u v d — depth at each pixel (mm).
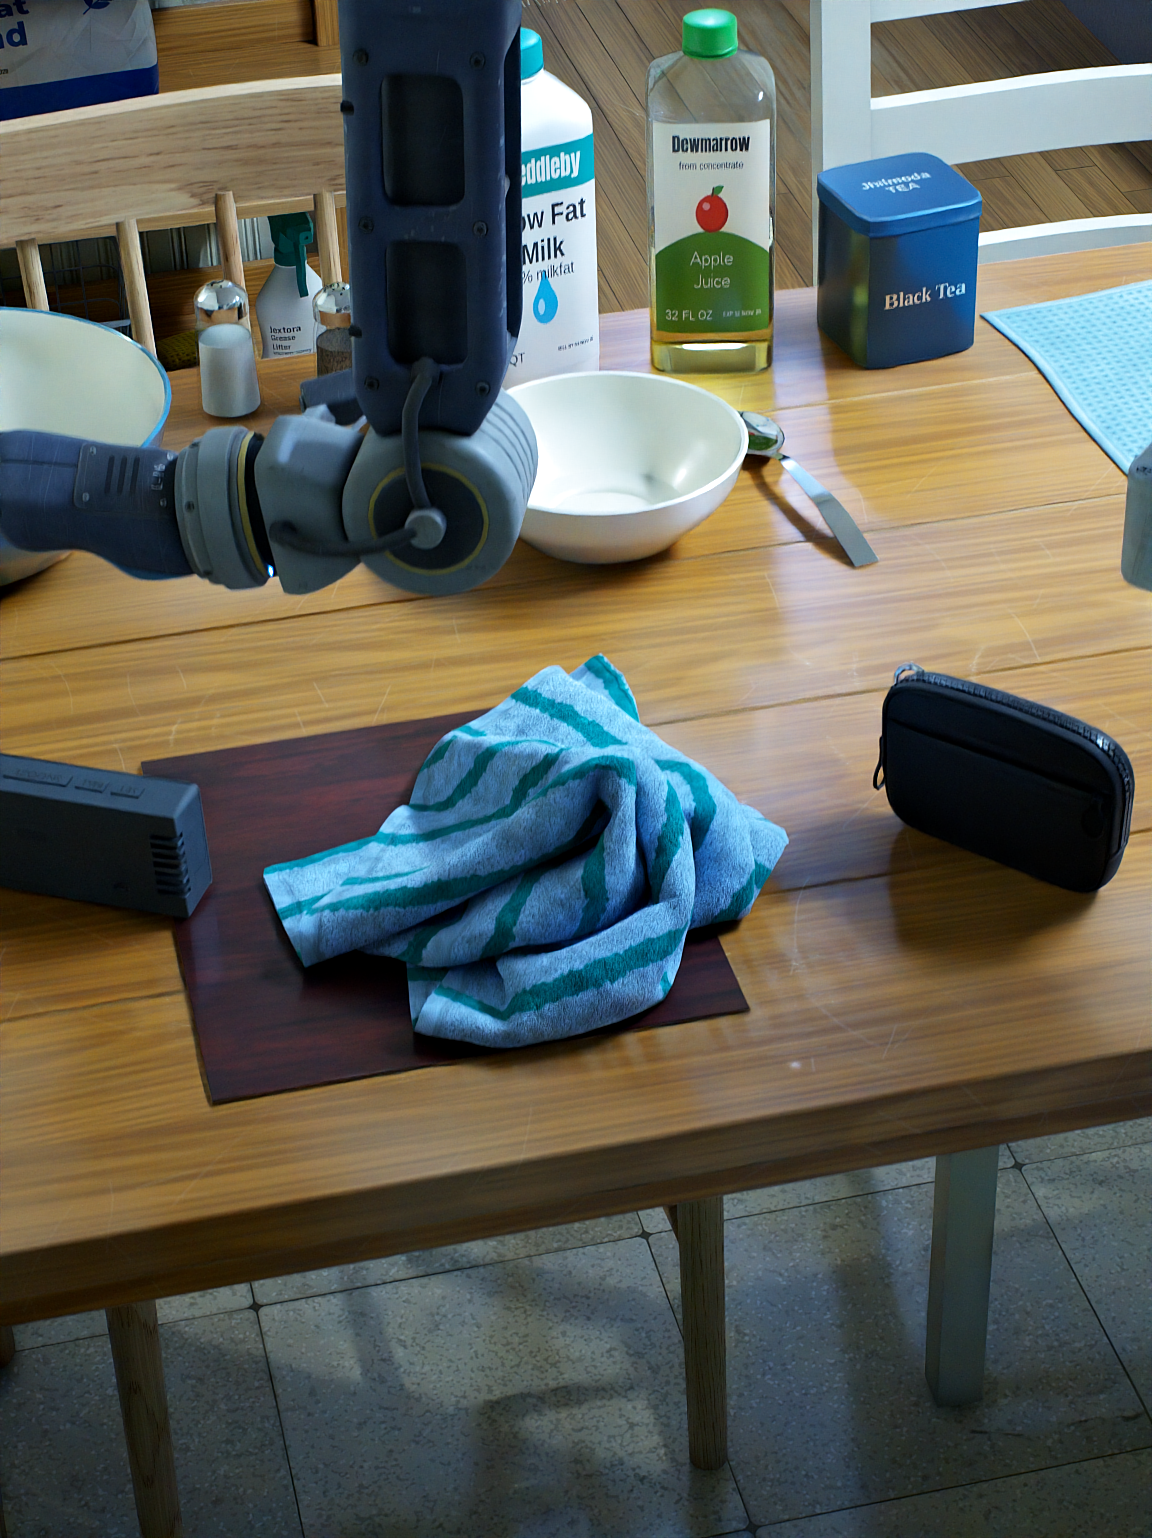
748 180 1906
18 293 3411
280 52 3298
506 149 1206
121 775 1530
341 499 1231
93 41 3116
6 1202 1375
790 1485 2214
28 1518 2210
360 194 1165
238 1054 1450
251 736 1670
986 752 1534
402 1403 2289
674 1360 2317
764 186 1911
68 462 1257
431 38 1132
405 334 1200
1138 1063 1441
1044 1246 2404
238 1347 2341
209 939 1522
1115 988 1474
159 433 1778
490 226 1166
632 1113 1411
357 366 1201
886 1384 2291
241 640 1749
